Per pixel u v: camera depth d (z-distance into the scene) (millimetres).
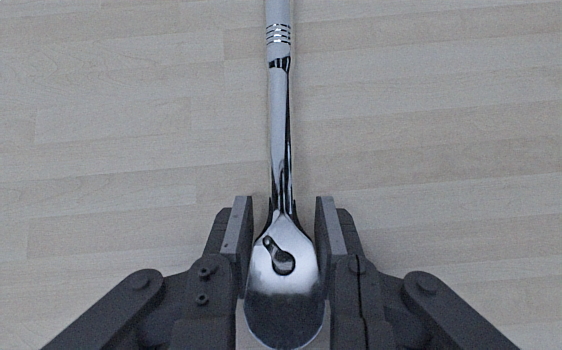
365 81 154
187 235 139
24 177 146
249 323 109
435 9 162
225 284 82
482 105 150
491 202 140
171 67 157
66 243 139
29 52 160
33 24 163
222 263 89
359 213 140
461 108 150
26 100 154
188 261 137
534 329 129
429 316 75
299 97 152
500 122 148
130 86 155
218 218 117
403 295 83
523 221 138
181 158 147
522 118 148
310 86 153
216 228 111
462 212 139
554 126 147
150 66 157
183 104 152
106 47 160
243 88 154
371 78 154
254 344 129
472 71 154
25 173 146
